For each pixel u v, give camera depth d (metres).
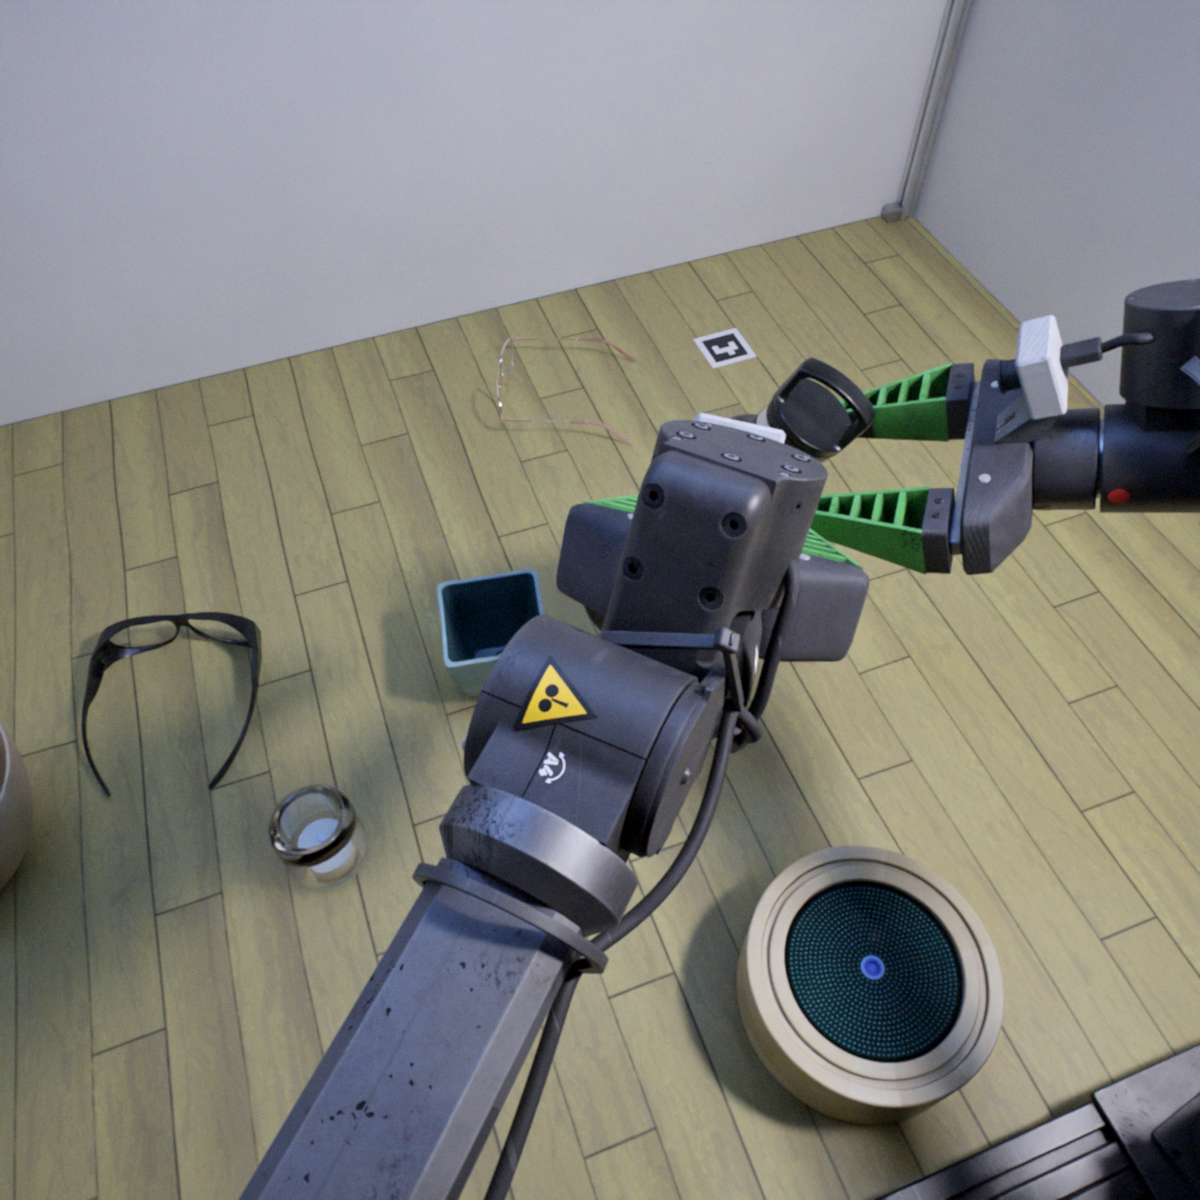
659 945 0.732
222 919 0.750
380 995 0.234
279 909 0.754
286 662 0.891
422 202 1.059
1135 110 0.924
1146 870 0.759
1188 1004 0.700
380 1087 0.223
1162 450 0.466
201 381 1.127
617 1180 0.641
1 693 0.877
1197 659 0.874
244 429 1.077
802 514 0.309
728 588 0.289
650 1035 0.694
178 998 0.716
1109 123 0.957
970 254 1.210
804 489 0.303
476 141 1.027
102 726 0.855
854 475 1.018
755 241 1.260
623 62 1.017
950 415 0.556
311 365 1.140
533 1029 0.238
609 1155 0.650
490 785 0.255
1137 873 0.758
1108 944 0.726
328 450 1.055
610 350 1.146
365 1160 0.215
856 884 0.683
